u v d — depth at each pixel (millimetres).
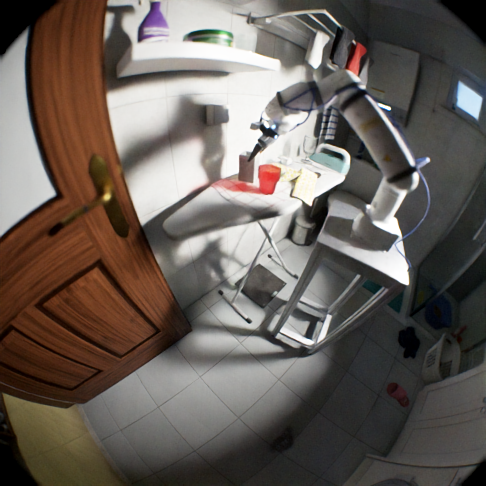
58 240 288
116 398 704
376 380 868
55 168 212
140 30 155
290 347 1066
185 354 989
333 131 1085
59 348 380
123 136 398
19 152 128
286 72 610
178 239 483
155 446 554
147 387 805
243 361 994
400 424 594
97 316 485
